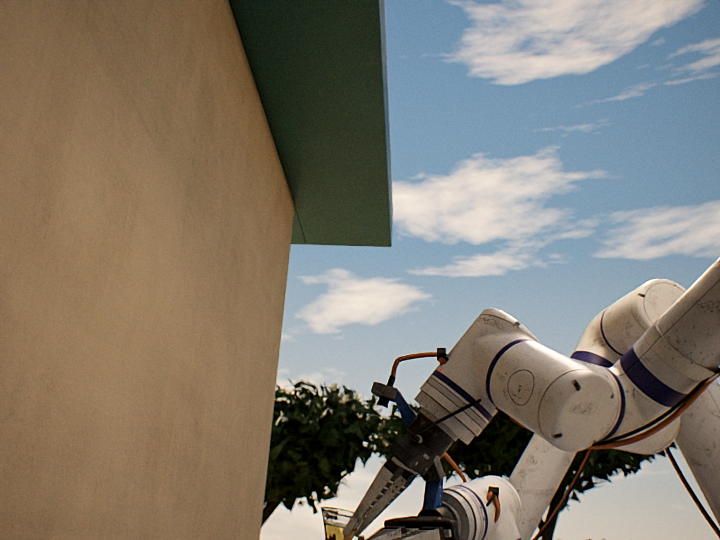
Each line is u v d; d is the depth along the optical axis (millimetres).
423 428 893
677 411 859
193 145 1789
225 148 2083
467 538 1109
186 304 1772
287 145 2788
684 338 845
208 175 1924
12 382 1019
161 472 1635
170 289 1654
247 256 2393
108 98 1299
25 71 1028
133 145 1417
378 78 2365
